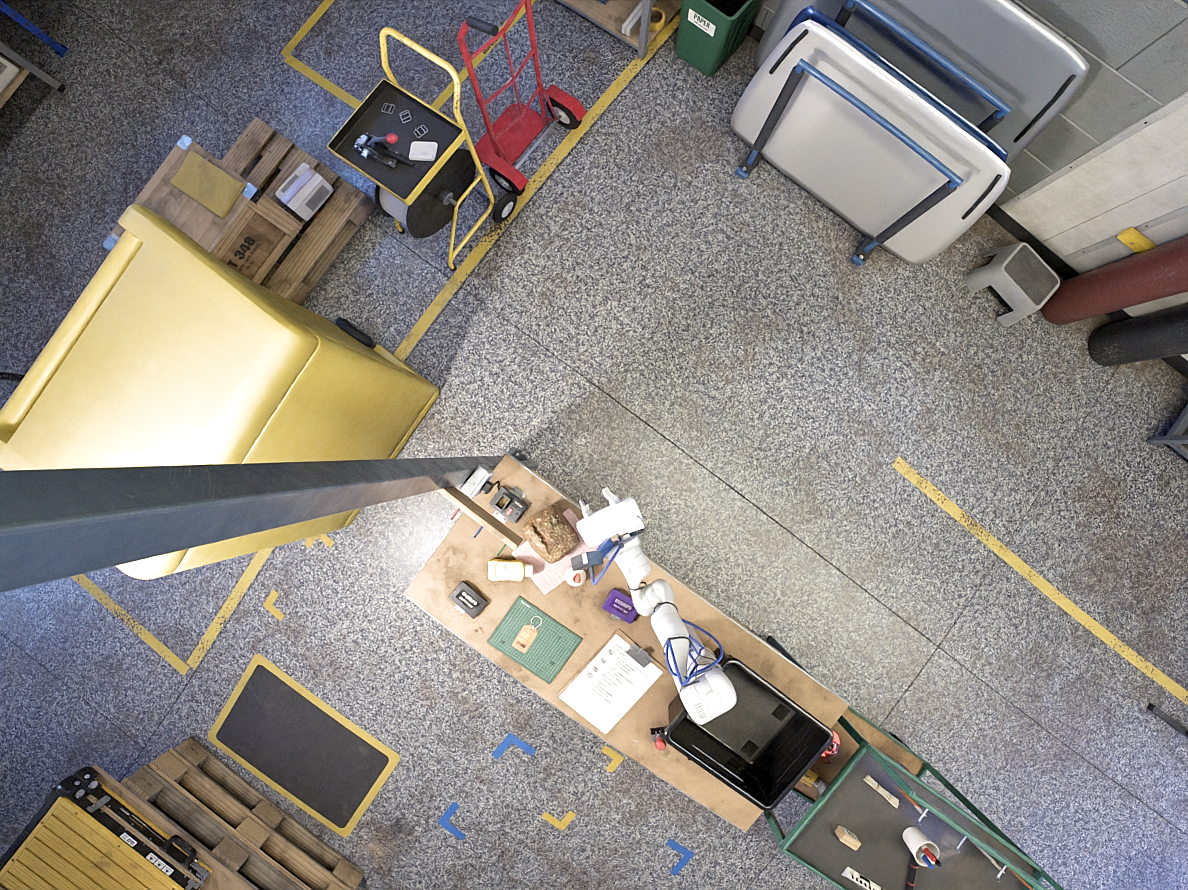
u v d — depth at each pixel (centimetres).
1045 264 239.1
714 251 261.4
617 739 181.3
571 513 182.7
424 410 253.2
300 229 246.9
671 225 261.7
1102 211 217.6
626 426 259.6
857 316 260.7
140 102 263.7
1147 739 255.8
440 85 263.5
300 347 135.4
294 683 256.6
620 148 262.6
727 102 263.1
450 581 182.5
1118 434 259.3
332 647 257.4
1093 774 255.5
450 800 255.7
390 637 257.5
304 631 257.6
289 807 255.5
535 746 256.3
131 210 131.4
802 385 260.0
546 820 255.5
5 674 257.1
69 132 263.4
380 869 254.8
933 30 186.2
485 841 255.2
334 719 256.2
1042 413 259.6
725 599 257.8
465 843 255.2
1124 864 254.5
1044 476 258.9
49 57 264.3
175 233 132.6
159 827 211.0
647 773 256.0
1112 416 259.5
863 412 259.7
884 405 259.7
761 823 255.3
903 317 260.7
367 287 261.2
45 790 255.7
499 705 256.8
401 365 250.1
